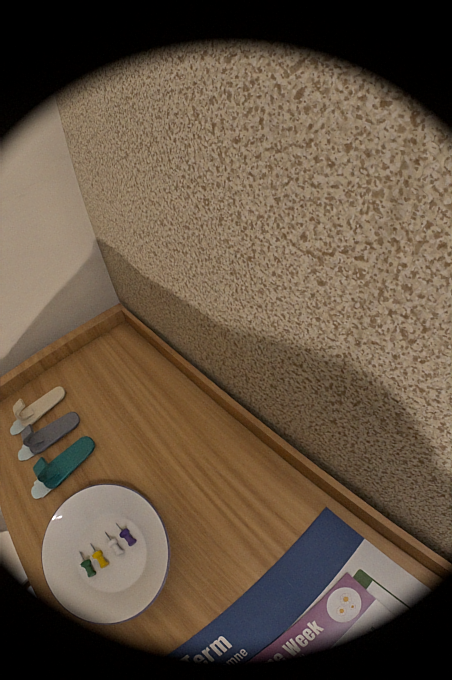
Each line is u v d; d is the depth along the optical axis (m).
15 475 0.217
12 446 0.240
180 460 0.233
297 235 0.110
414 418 0.113
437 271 0.074
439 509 0.128
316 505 0.198
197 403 0.275
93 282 0.350
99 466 0.229
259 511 0.198
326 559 0.166
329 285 0.113
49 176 0.235
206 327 0.224
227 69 0.078
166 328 0.300
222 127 0.100
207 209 0.141
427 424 0.109
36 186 0.231
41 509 0.196
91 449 0.235
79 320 0.362
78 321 0.361
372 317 0.105
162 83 0.103
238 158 0.106
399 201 0.072
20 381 0.295
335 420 0.163
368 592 0.143
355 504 0.179
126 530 0.177
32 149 0.205
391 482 0.152
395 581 0.145
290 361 0.165
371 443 0.148
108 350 0.336
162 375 0.303
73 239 0.298
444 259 0.070
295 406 0.190
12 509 0.192
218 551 0.178
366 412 0.138
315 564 0.165
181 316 0.250
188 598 0.153
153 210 0.181
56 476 0.214
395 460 0.139
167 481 0.219
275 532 0.186
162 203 0.168
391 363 0.109
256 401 0.233
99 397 0.285
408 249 0.078
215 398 0.271
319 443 0.193
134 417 0.266
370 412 0.136
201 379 0.271
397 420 0.123
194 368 0.282
